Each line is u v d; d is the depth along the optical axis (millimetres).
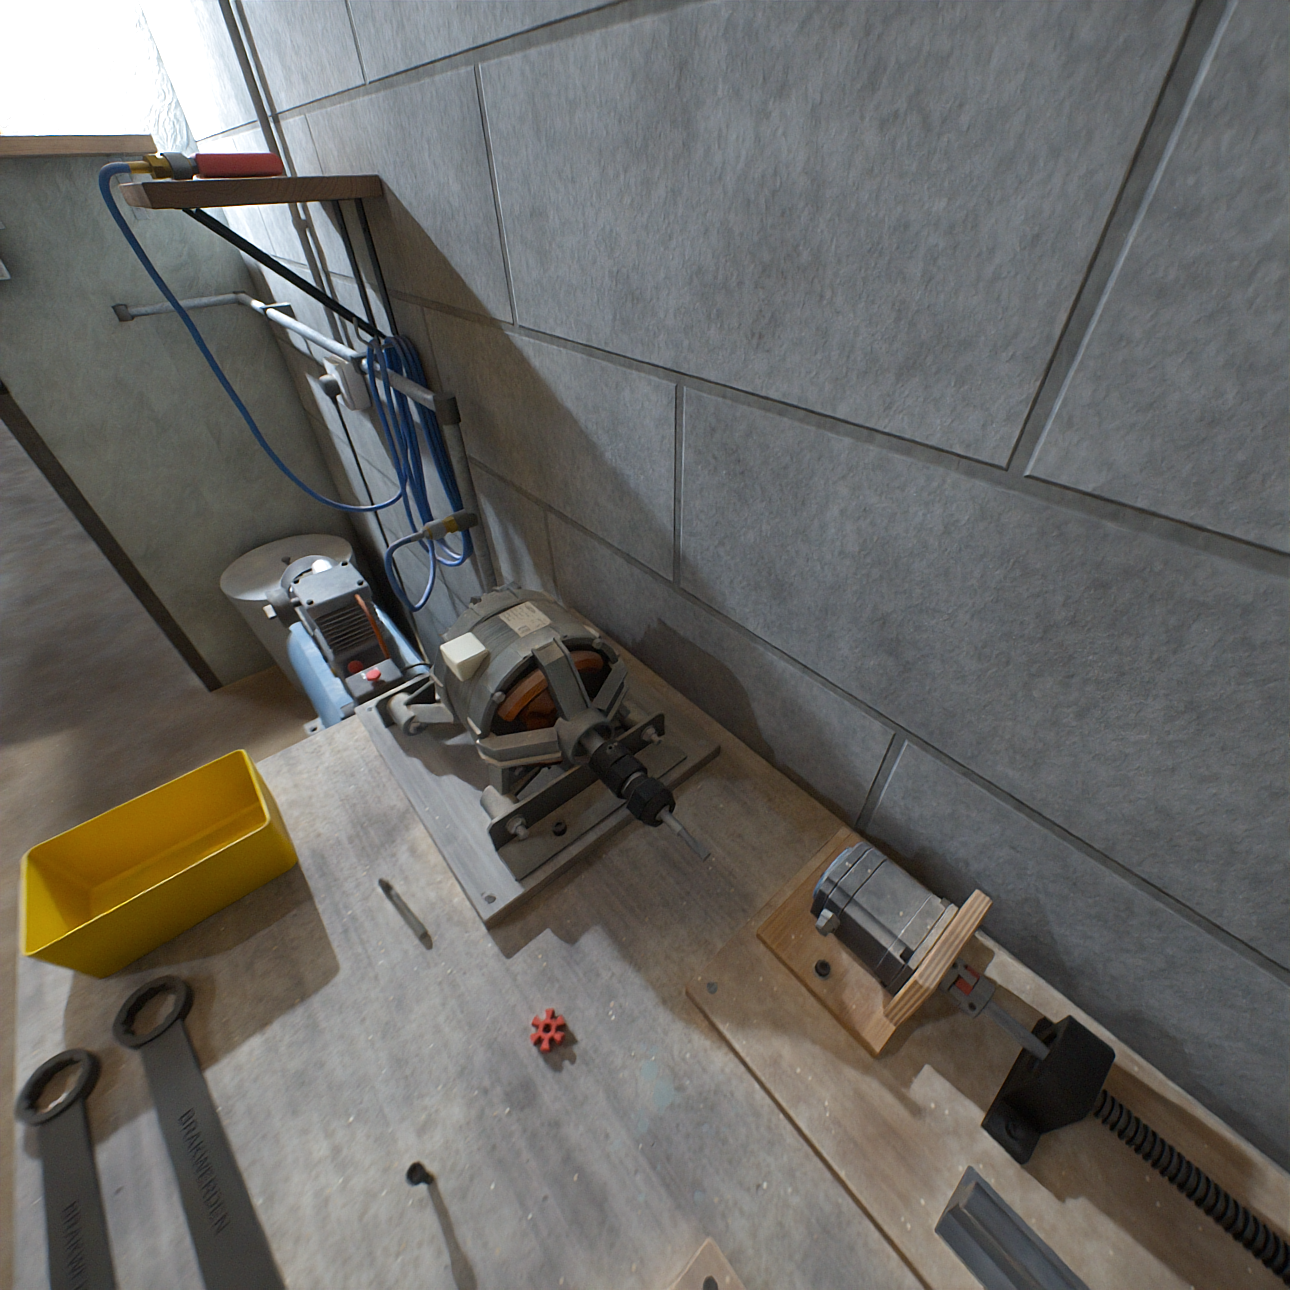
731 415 404
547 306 515
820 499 377
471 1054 382
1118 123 201
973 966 401
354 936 443
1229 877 284
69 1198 322
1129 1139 293
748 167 314
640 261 406
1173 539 242
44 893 420
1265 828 263
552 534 722
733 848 494
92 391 1344
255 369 1530
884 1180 317
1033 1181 314
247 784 520
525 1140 347
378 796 543
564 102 394
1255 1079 319
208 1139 342
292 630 1377
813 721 486
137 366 1374
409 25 488
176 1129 346
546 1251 310
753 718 555
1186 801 284
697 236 360
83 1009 405
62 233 1194
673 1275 302
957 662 352
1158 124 194
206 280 1380
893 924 355
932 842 439
